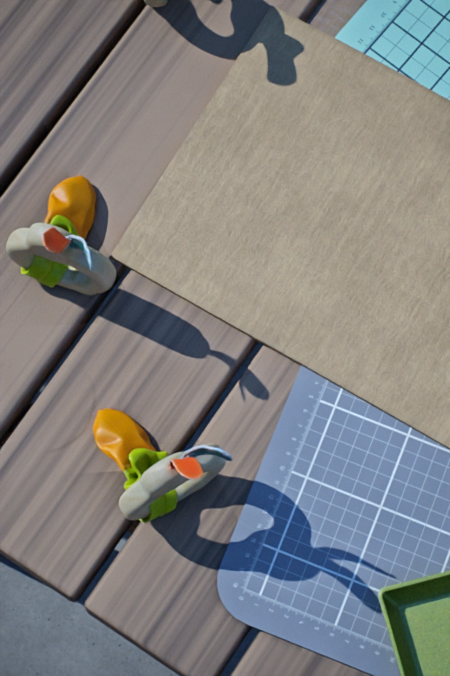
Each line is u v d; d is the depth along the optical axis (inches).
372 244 46.38
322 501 44.55
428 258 46.28
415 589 43.39
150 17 48.28
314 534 44.31
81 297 46.01
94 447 44.91
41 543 44.19
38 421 45.06
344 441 45.00
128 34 48.14
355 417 45.18
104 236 46.49
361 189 46.79
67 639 71.76
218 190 46.73
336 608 43.81
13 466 44.72
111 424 44.44
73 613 72.06
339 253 46.28
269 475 44.70
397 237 46.46
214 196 46.68
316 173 46.91
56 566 44.04
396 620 43.35
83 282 45.26
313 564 44.10
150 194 46.65
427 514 44.52
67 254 43.07
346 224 46.52
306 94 47.47
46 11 48.26
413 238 46.44
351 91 47.47
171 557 44.17
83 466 44.76
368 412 45.22
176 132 47.36
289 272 46.11
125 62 47.89
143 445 44.39
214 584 44.01
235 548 44.17
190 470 40.38
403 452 44.95
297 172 46.91
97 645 71.73
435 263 46.24
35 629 71.85
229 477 44.77
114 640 71.80
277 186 46.80
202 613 43.80
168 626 43.69
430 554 44.24
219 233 46.39
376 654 43.52
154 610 43.79
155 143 47.26
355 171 46.92
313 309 45.80
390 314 45.79
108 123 47.38
